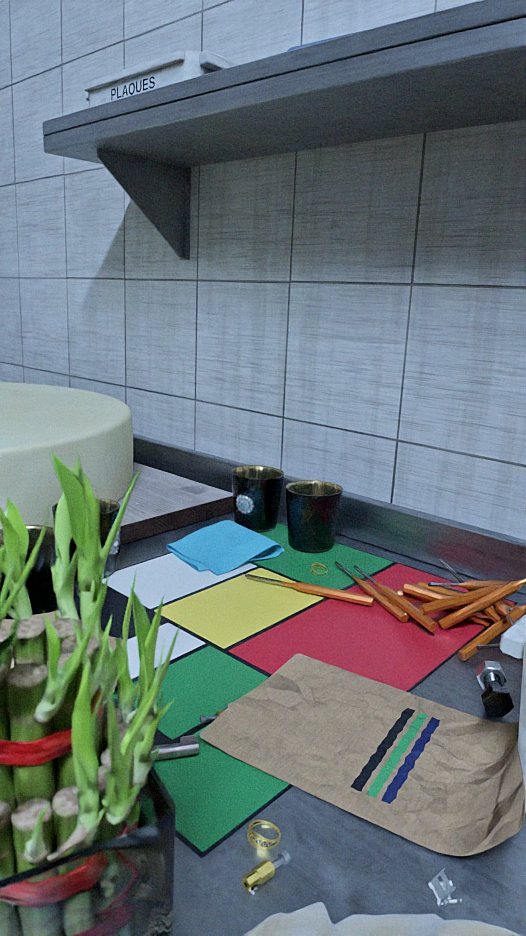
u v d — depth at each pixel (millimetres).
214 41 956
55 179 1291
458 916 339
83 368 1330
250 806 409
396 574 776
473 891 354
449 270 771
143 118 796
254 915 335
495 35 505
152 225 1116
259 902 343
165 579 735
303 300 925
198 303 1070
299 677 552
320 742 471
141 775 280
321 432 942
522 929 332
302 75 631
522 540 736
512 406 747
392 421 859
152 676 290
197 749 450
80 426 847
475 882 360
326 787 427
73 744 234
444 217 764
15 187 1398
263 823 396
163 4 1013
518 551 729
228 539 819
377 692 535
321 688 538
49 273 1360
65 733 254
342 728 488
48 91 1260
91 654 270
